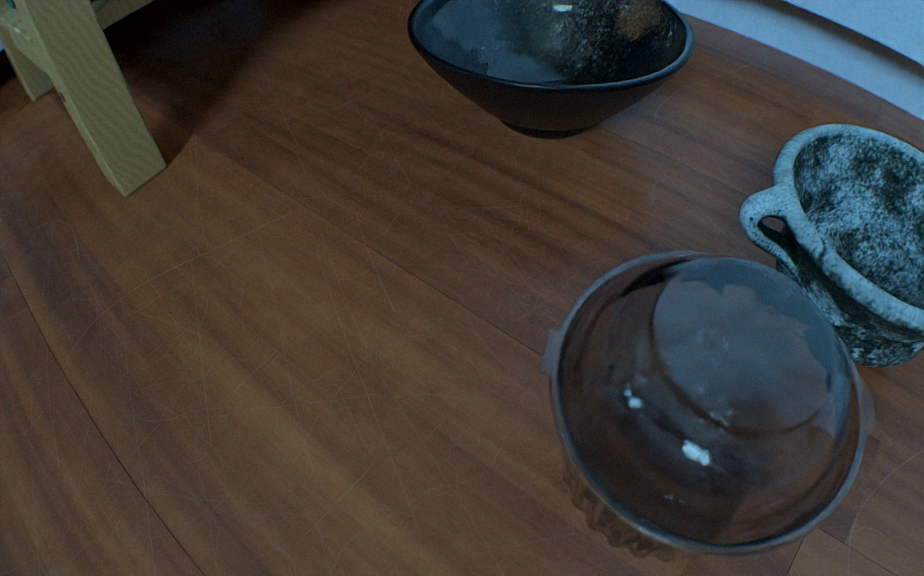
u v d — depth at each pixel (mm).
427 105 430
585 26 416
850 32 418
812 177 271
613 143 390
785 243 254
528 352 287
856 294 198
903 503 215
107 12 334
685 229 335
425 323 301
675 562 216
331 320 306
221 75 493
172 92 484
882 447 235
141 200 384
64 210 387
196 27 581
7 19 388
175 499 243
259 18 573
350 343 296
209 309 315
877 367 240
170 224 364
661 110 415
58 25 275
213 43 544
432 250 333
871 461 231
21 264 352
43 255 356
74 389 283
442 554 226
